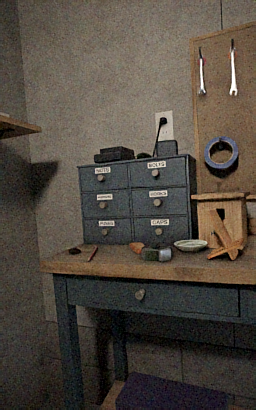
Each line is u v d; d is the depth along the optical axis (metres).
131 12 1.053
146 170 0.873
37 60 1.233
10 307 1.144
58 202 1.261
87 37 1.131
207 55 0.944
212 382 1.064
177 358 1.109
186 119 1.014
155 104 1.052
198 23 0.967
